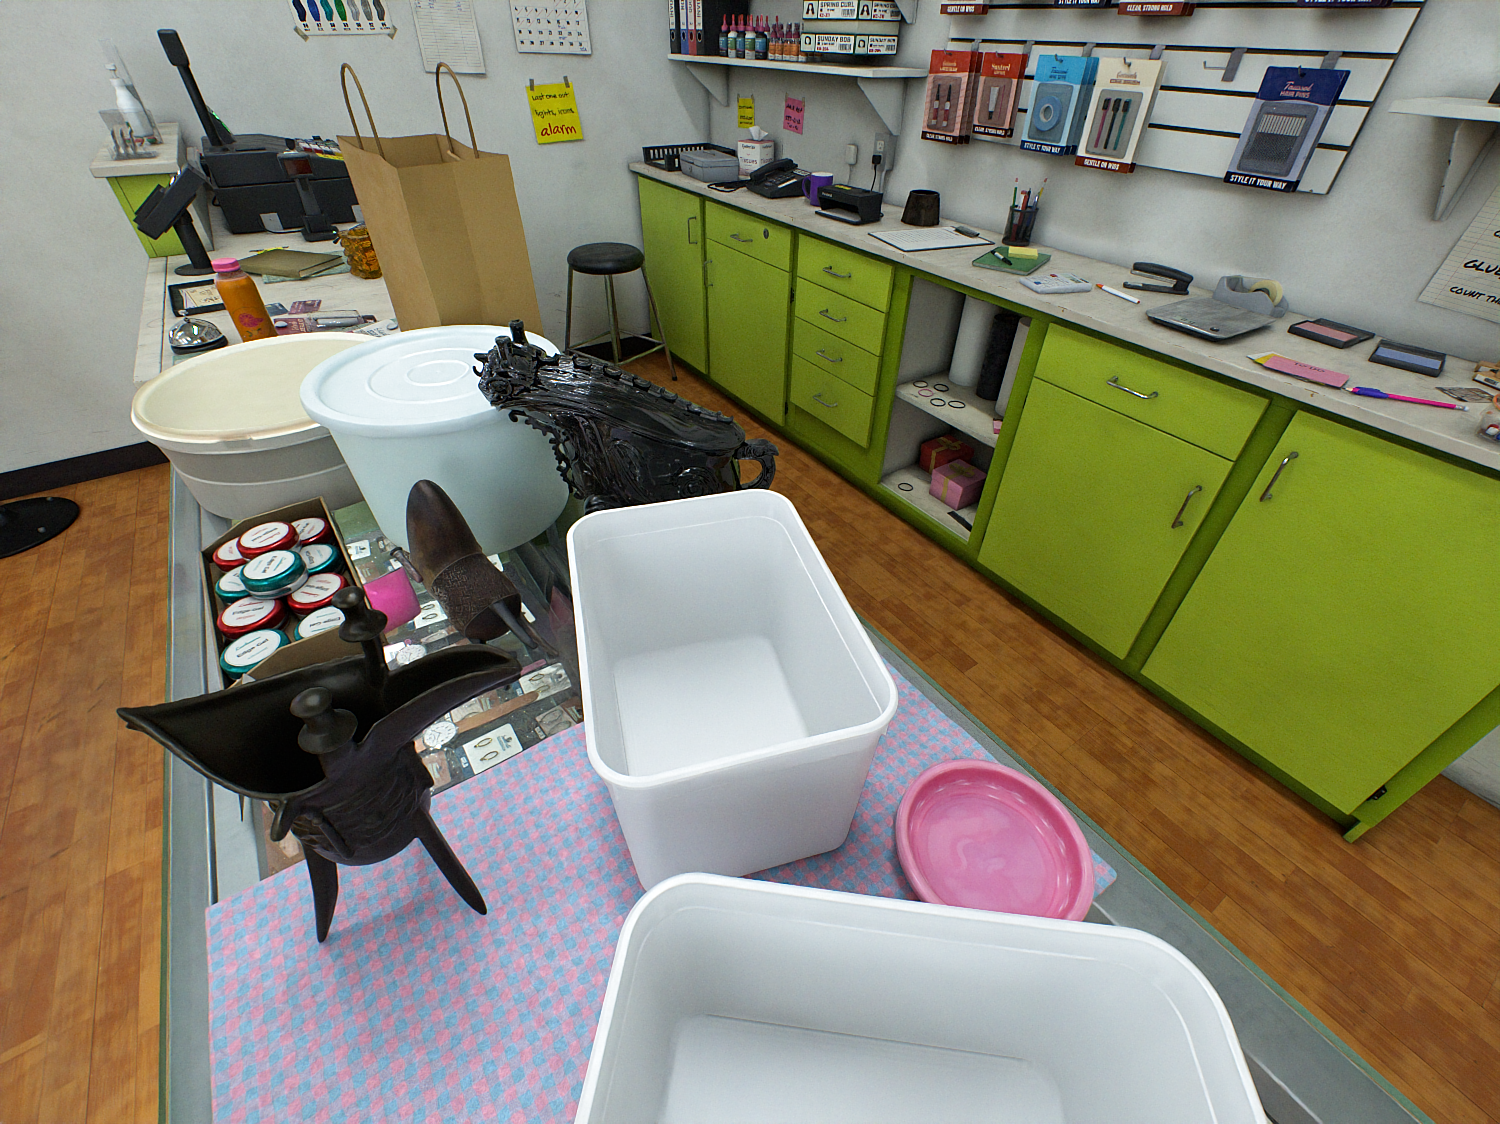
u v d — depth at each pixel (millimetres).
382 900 410
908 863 404
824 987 323
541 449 649
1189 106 1517
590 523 475
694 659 569
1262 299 1456
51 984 1180
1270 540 1328
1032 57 1765
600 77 2718
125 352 2327
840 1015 345
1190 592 1506
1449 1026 1173
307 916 402
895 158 2276
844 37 2018
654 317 3324
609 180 2956
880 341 2052
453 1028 358
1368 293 1390
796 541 481
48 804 1449
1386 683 1247
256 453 663
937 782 459
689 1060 346
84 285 2178
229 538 657
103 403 2366
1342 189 1366
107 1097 1059
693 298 2928
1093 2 1525
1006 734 1648
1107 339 1480
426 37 2335
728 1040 353
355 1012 363
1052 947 271
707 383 3235
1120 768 1578
